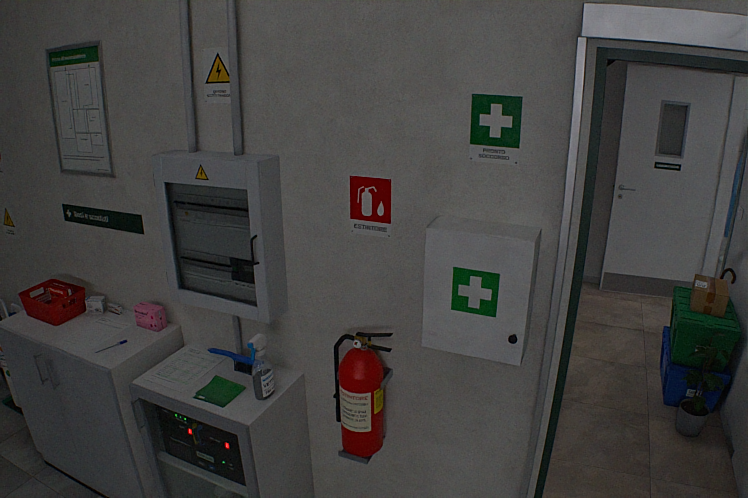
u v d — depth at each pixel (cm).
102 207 230.1
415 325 185.0
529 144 149.8
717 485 250.5
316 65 166.8
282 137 180.6
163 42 187.0
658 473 263.5
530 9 136.8
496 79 147.1
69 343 213.8
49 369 215.8
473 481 198.8
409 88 157.9
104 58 201.2
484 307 157.0
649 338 404.8
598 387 343.5
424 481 208.4
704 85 403.1
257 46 172.6
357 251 184.1
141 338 220.9
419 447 203.1
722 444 281.1
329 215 183.7
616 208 461.5
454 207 165.2
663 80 412.3
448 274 158.0
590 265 507.0
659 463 270.9
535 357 171.3
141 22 187.9
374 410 188.1
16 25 217.5
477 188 160.3
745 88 395.6
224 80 181.8
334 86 166.9
